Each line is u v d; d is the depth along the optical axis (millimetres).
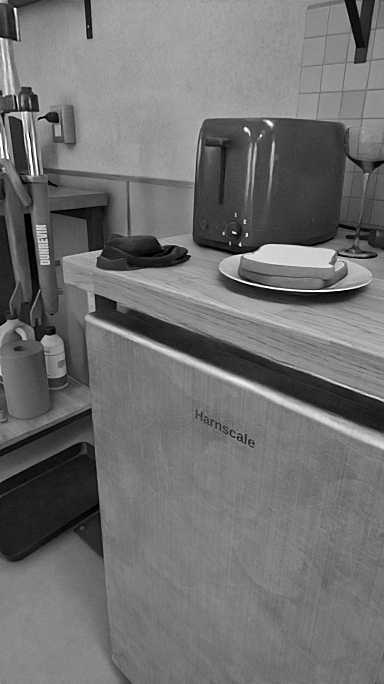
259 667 621
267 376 500
